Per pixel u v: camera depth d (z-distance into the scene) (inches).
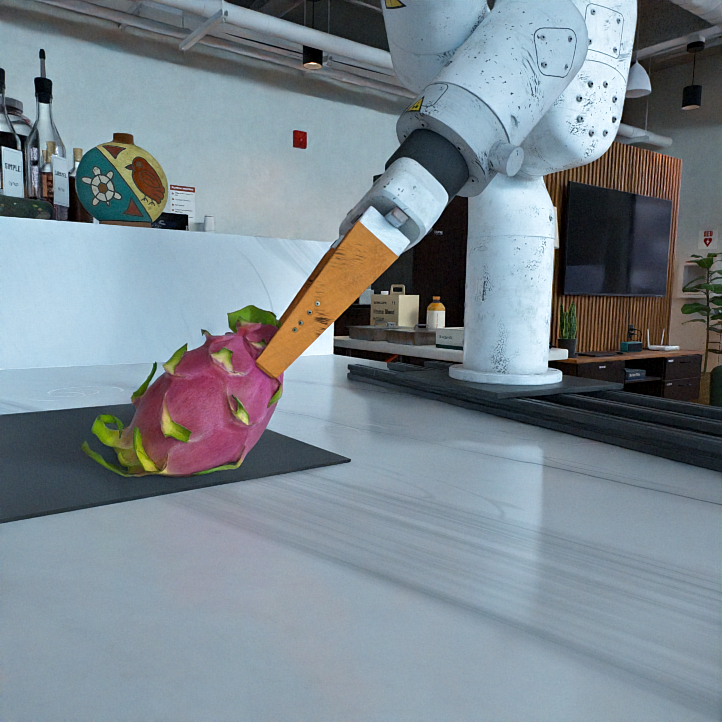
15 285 36.58
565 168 25.11
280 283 46.62
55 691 7.35
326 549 11.58
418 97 16.66
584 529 12.84
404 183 14.29
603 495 15.10
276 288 46.47
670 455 18.54
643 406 25.29
